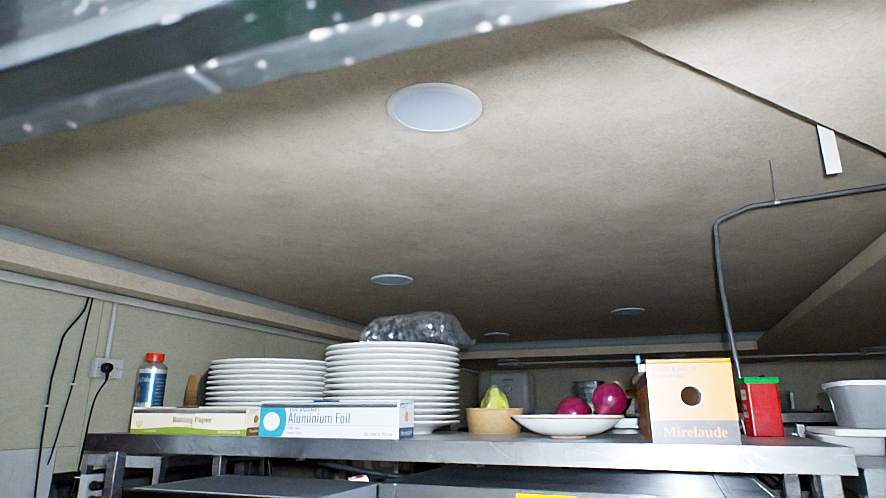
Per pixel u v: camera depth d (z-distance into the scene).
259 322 3.137
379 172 1.545
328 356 1.476
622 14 0.702
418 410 1.304
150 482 5.720
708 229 2.028
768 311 3.692
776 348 4.432
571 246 2.237
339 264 2.512
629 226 1.995
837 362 5.572
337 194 1.702
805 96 0.884
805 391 5.604
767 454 0.899
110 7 0.245
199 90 0.231
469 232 2.063
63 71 0.218
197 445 1.283
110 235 2.099
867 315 2.907
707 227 2.006
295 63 0.213
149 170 1.532
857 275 2.058
